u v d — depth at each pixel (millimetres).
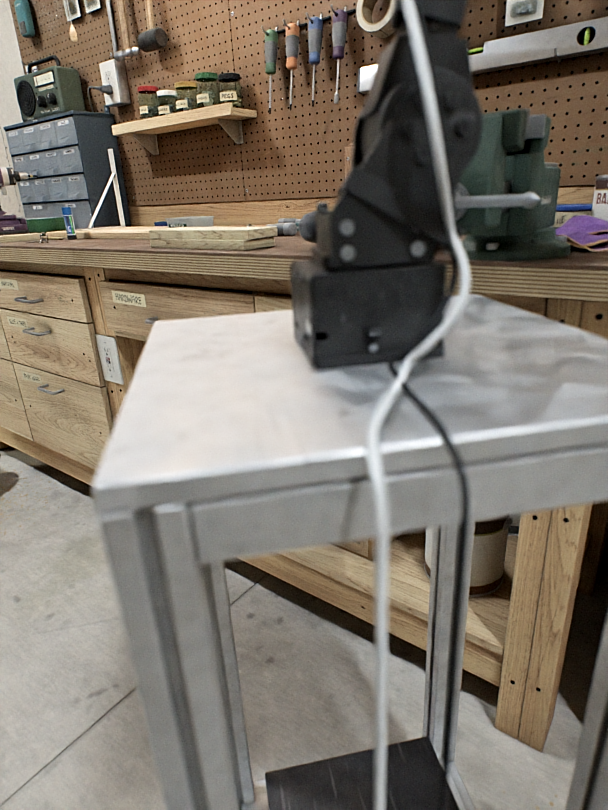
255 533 258
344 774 716
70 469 1848
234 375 364
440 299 365
